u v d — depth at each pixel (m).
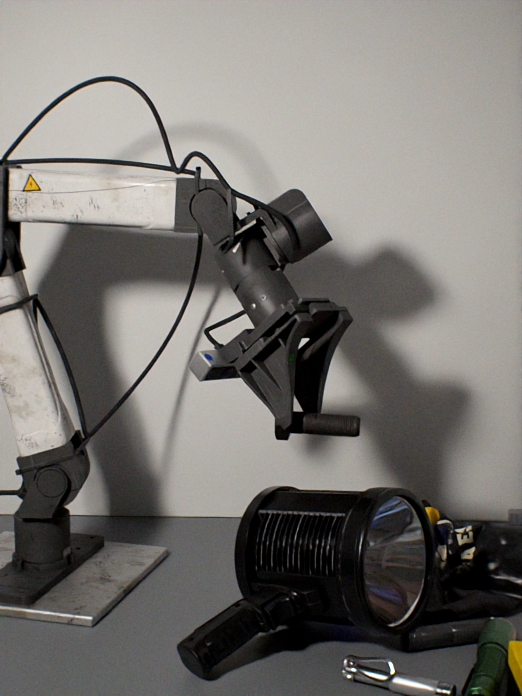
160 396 1.453
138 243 1.421
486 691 0.934
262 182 1.403
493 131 1.382
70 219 1.168
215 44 1.378
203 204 1.148
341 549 1.016
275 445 1.458
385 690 0.989
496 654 1.002
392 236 1.408
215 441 1.460
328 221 1.408
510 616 1.152
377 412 1.445
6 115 1.402
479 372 1.432
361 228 1.407
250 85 1.384
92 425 1.463
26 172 1.156
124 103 1.394
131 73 1.387
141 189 1.159
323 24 1.369
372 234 1.408
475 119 1.380
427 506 1.356
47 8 1.378
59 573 1.216
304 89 1.382
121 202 1.164
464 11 1.360
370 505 1.031
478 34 1.364
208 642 1.008
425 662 1.045
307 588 1.037
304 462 1.460
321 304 1.143
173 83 1.387
